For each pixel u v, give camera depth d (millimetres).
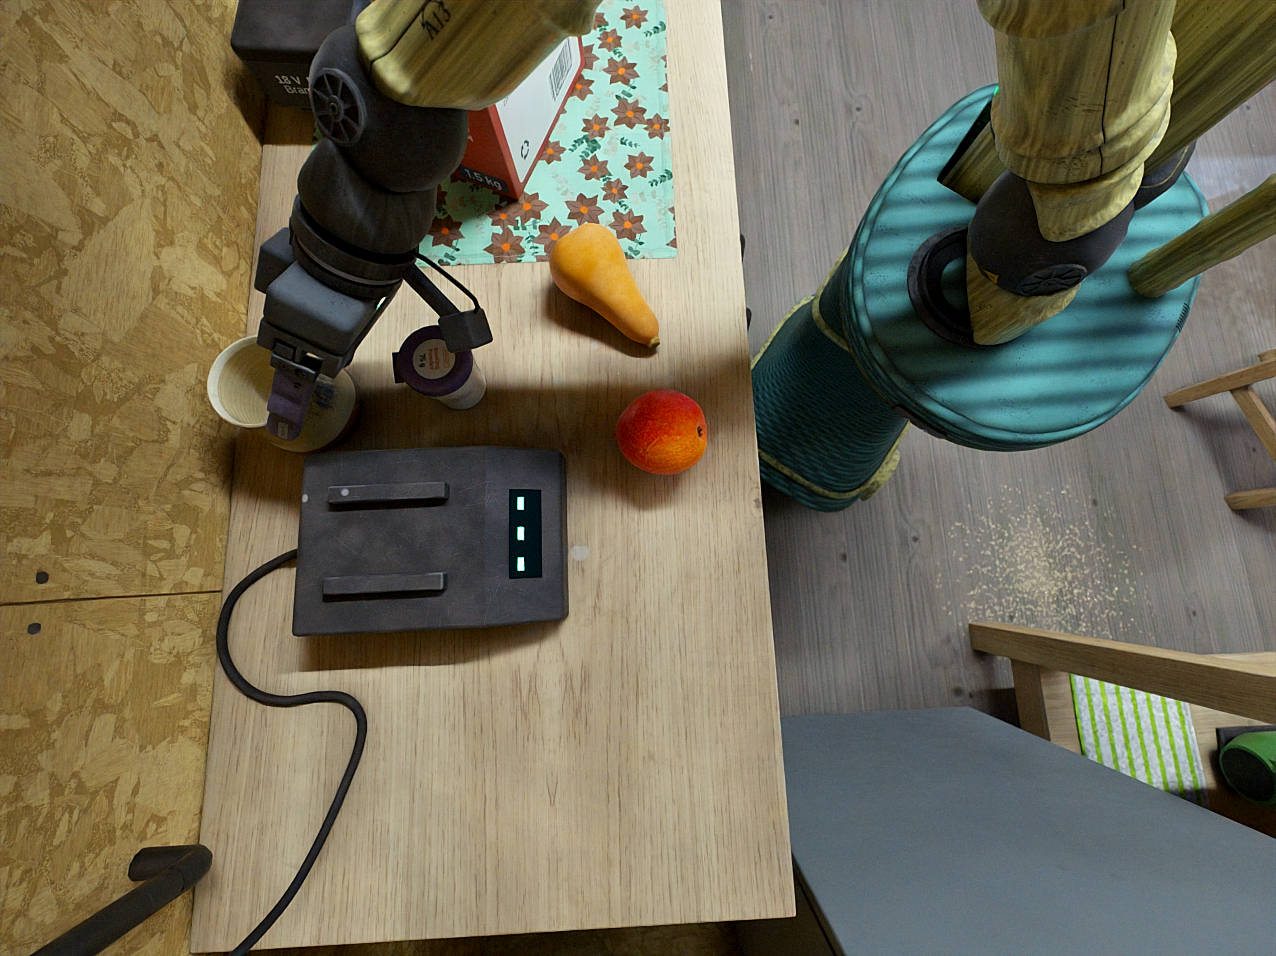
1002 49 302
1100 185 360
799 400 1069
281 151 538
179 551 425
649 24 569
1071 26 258
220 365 408
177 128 441
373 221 299
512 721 447
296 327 321
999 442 562
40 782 322
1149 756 1075
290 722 444
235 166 504
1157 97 314
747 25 1625
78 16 364
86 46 368
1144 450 1405
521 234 525
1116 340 569
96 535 361
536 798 437
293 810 433
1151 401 1429
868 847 644
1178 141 465
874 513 1366
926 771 861
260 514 474
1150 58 291
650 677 454
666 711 450
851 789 807
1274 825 1059
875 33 1625
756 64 1600
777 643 1307
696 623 463
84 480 355
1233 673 728
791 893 427
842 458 1084
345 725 445
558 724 447
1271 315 1478
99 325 369
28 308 326
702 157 543
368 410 492
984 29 1633
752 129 1560
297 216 307
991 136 557
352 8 473
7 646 308
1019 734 1012
